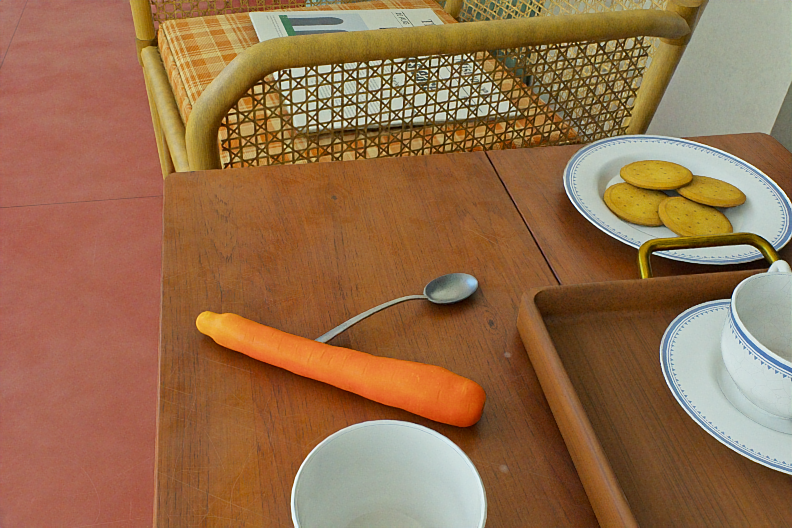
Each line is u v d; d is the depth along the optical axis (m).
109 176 1.610
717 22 1.021
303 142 0.899
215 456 0.419
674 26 0.846
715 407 0.437
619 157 0.659
